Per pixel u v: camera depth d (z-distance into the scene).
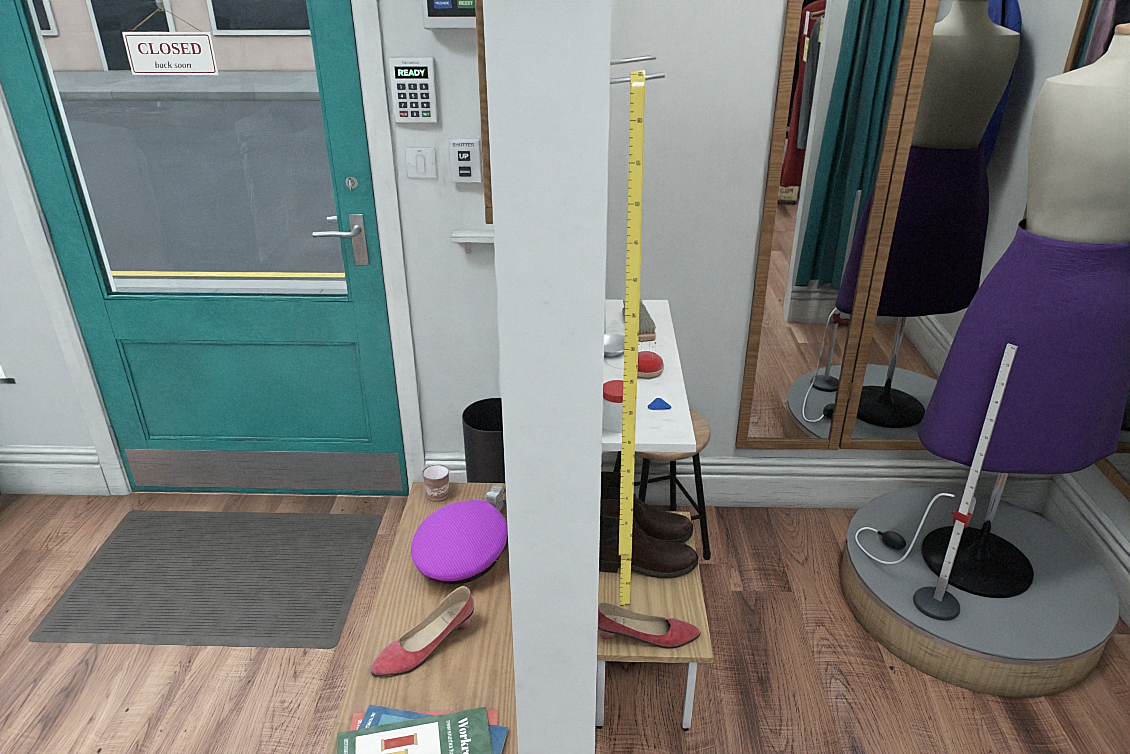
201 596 2.490
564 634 0.961
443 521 1.933
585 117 0.674
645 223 2.399
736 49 2.160
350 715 1.585
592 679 0.996
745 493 2.836
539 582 0.923
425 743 1.513
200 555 2.652
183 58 2.211
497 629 1.777
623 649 1.918
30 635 2.360
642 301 2.009
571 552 0.900
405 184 2.368
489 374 2.664
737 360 2.607
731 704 2.139
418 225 2.427
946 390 2.091
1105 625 2.174
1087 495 2.587
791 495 2.833
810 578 2.549
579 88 0.663
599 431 0.822
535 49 0.649
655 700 2.152
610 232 2.416
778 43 2.150
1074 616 2.202
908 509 2.608
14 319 2.629
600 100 0.667
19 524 2.801
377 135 2.287
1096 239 1.824
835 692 2.171
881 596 2.272
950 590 2.291
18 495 2.944
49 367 2.711
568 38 0.645
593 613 0.943
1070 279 1.856
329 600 2.470
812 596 2.481
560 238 0.725
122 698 2.167
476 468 2.500
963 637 2.140
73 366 2.687
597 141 0.683
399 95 2.220
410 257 2.477
